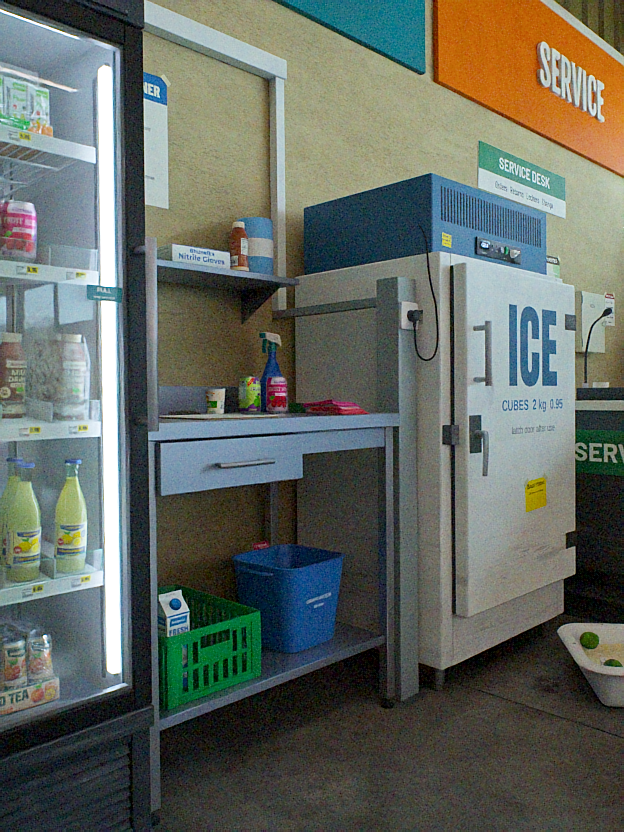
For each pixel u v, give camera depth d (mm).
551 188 4170
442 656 2237
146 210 2281
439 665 2242
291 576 1991
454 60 3426
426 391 2257
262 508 2630
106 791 1423
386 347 2234
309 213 2657
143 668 1453
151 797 1592
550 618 2731
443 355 2229
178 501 2373
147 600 1459
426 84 3320
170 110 2342
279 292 2627
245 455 1756
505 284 2368
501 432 2354
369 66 3037
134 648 1439
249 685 1808
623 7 5041
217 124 2476
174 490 1612
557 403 2628
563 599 2807
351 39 2946
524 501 2463
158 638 1677
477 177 3626
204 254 2215
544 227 2783
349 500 2501
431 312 2237
